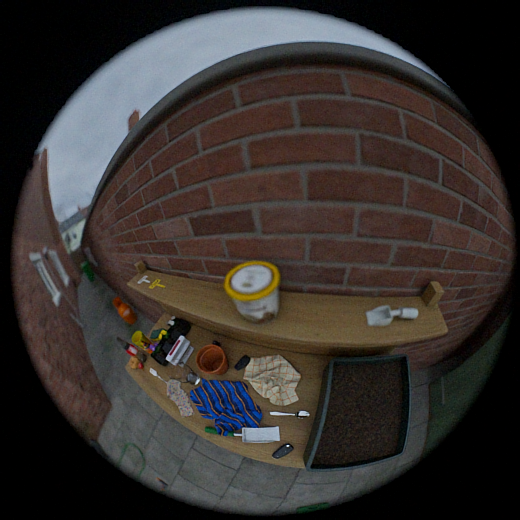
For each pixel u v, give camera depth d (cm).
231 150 25.0
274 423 29.7
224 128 22.1
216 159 26.8
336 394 29.7
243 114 19.6
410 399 14.4
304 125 18.6
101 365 88.3
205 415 31.7
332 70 8.5
